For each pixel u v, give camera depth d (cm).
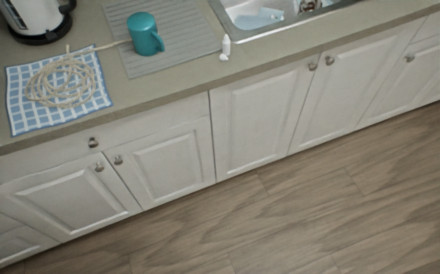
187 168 135.0
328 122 151.8
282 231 157.7
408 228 157.1
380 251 151.9
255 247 154.1
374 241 154.2
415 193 166.2
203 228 159.7
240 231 158.3
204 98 100.5
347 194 166.8
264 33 100.0
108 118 87.6
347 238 155.2
